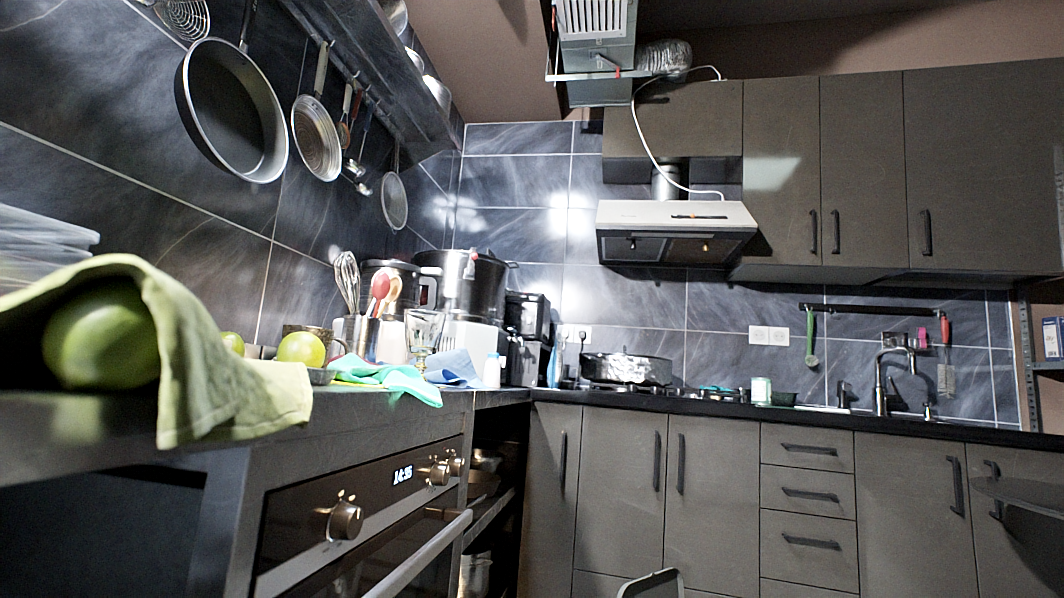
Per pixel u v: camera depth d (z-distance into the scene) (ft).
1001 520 4.702
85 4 2.609
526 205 8.377
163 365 0.931
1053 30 7.172
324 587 1.719
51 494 1.652
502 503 4.831
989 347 6.608
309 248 4.570
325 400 1.654
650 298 7.663
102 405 0.927
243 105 3.410
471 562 4.894
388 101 5.232
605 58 6.150
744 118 6.762
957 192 6.045
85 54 2.613
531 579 5.481
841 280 6.857
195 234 3.320
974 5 7.452
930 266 5.961
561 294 7.977
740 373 7.193
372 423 1.994
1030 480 4.342
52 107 2.477
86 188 2.638
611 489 5.472
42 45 2.432
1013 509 4.698
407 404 2.332
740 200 6.671
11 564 1.635
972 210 5.977
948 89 6.278
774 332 7.166
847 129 6.447
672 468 5.377
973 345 6.646
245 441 1.295
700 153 6.806
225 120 3.222
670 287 7.627
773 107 6.704
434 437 2.790
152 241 3.016
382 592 1.803
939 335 6.746
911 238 6.059
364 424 1.928
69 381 0.915
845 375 6.898
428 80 5.570
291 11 3.889
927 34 7.517
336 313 5.077
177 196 3.171
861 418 4.979
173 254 3.163
